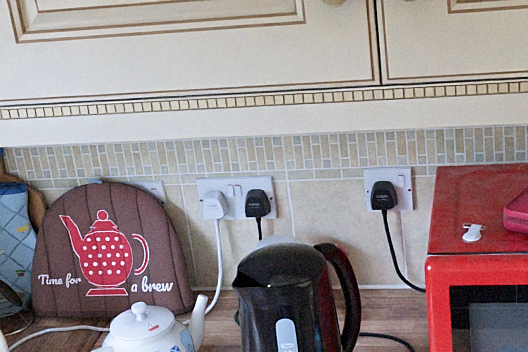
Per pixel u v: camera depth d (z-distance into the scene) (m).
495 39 1.287
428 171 1.810
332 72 1.346
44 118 1.457
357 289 1.567
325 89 1.380
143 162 1.911
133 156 1.910
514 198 1.508
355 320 1.582
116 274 1.925
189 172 1.901
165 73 1.392
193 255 1.974
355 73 1.340
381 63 1.331
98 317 1.942
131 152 1.909
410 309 1.833
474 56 1.301
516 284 1.406
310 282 1.436
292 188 1.874
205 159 1.884
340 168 1.841
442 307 1.443
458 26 1.289
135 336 1.591
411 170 1.815
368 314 1.834
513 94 1.313
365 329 1.788
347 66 1.338
